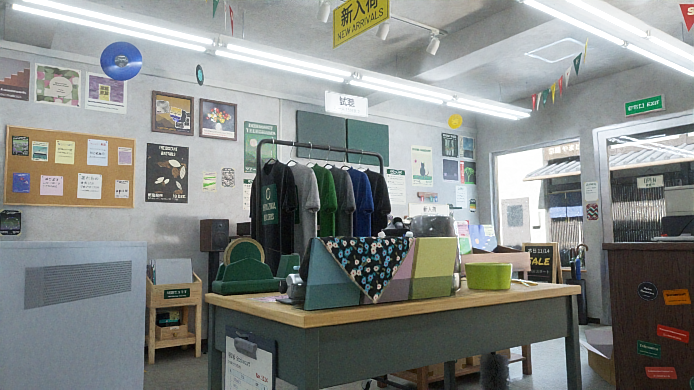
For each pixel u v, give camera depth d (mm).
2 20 3747
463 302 979
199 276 4454
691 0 3744
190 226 4441
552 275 5603
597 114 5471
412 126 6139
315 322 779
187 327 4013
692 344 1819
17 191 3706
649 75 5055
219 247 4259
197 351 3988
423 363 924
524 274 3413
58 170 3870
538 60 4918
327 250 804
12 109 3738
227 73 4760
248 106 4862
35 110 3822
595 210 5444
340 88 5535
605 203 5365
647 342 1940
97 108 4070
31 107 3809
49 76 3891
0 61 3716
